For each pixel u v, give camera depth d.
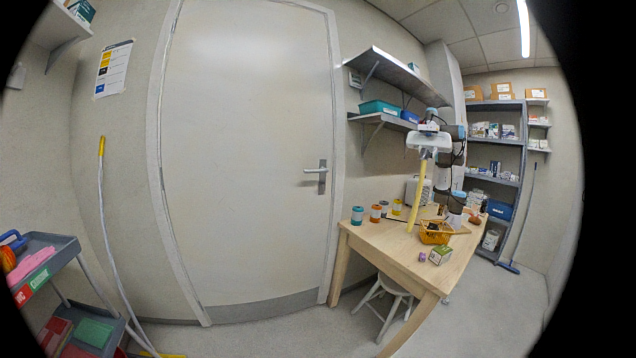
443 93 0.961
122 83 0.400
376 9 0.720
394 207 0.895
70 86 0.246
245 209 0.708
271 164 0.709
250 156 0.674
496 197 0.944
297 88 0.678
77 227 0.361
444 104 0.893
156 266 0.601
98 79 0.333
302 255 0.858
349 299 1.023
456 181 1.078
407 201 1.019
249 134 0.655
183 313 0.687
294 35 0.613
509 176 0.723
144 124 0.492
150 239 0.576
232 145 0.641
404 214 0.888
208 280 0.707
